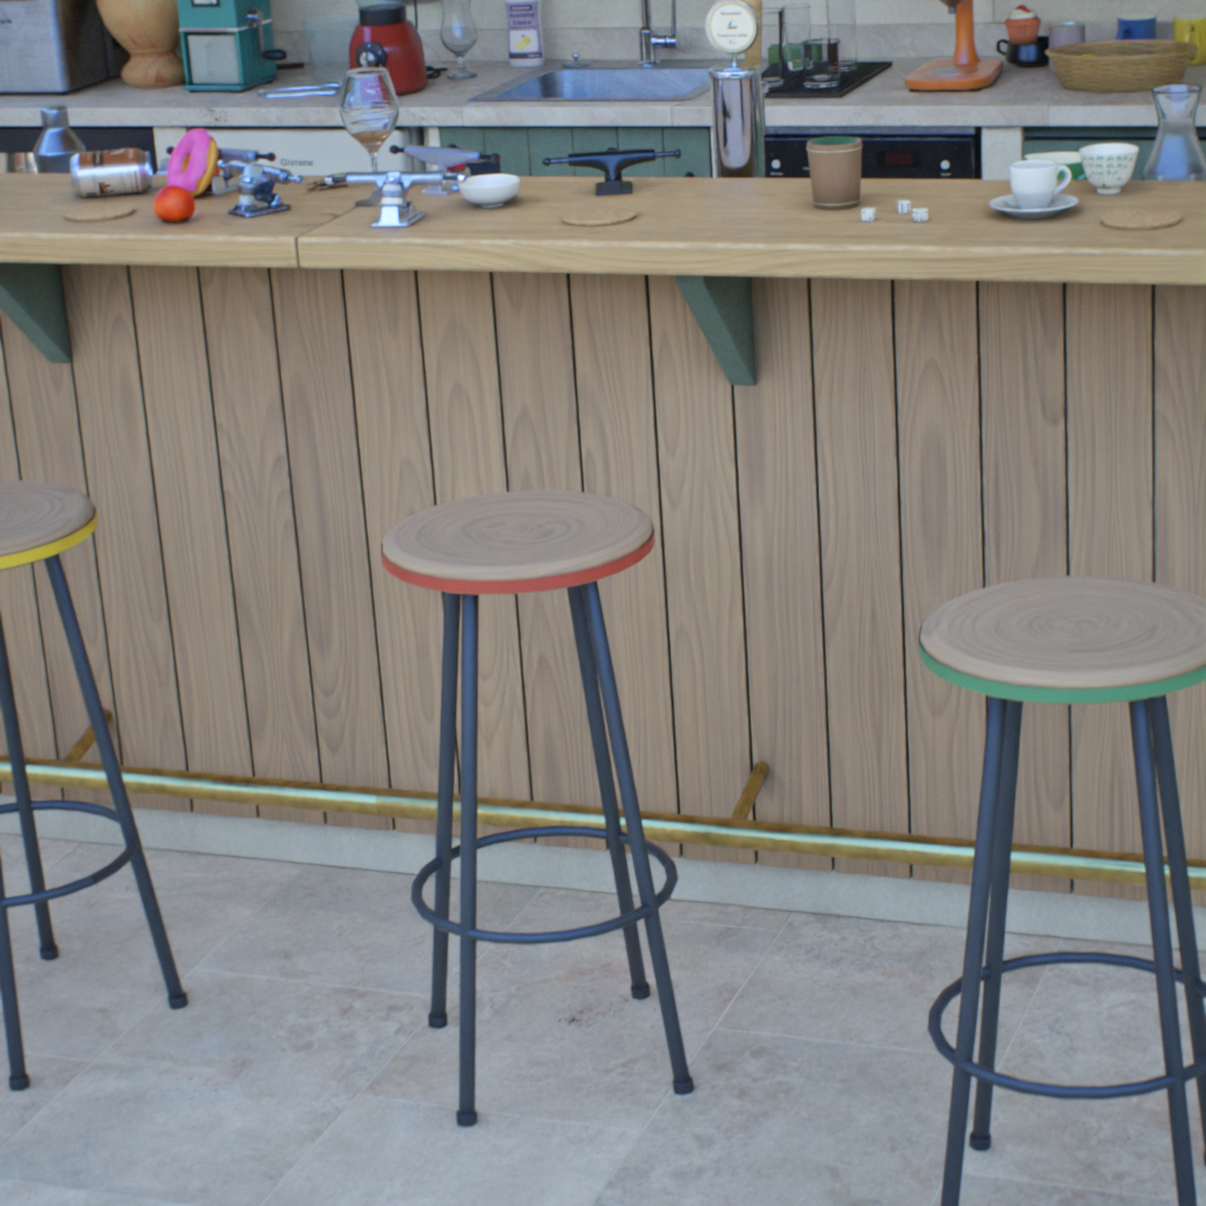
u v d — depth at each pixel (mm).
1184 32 5905
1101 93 5716
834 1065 3914
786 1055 3949
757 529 4167
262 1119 3874
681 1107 3832
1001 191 3975
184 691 4606
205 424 4432
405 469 4336
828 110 5780
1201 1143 3660
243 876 4629
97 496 4543
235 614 4529
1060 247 3626
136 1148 3821
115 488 4526
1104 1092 3262
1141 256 3588
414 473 4333
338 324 4296
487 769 4457
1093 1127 3715
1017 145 5701
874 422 4052
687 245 3793
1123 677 3113
